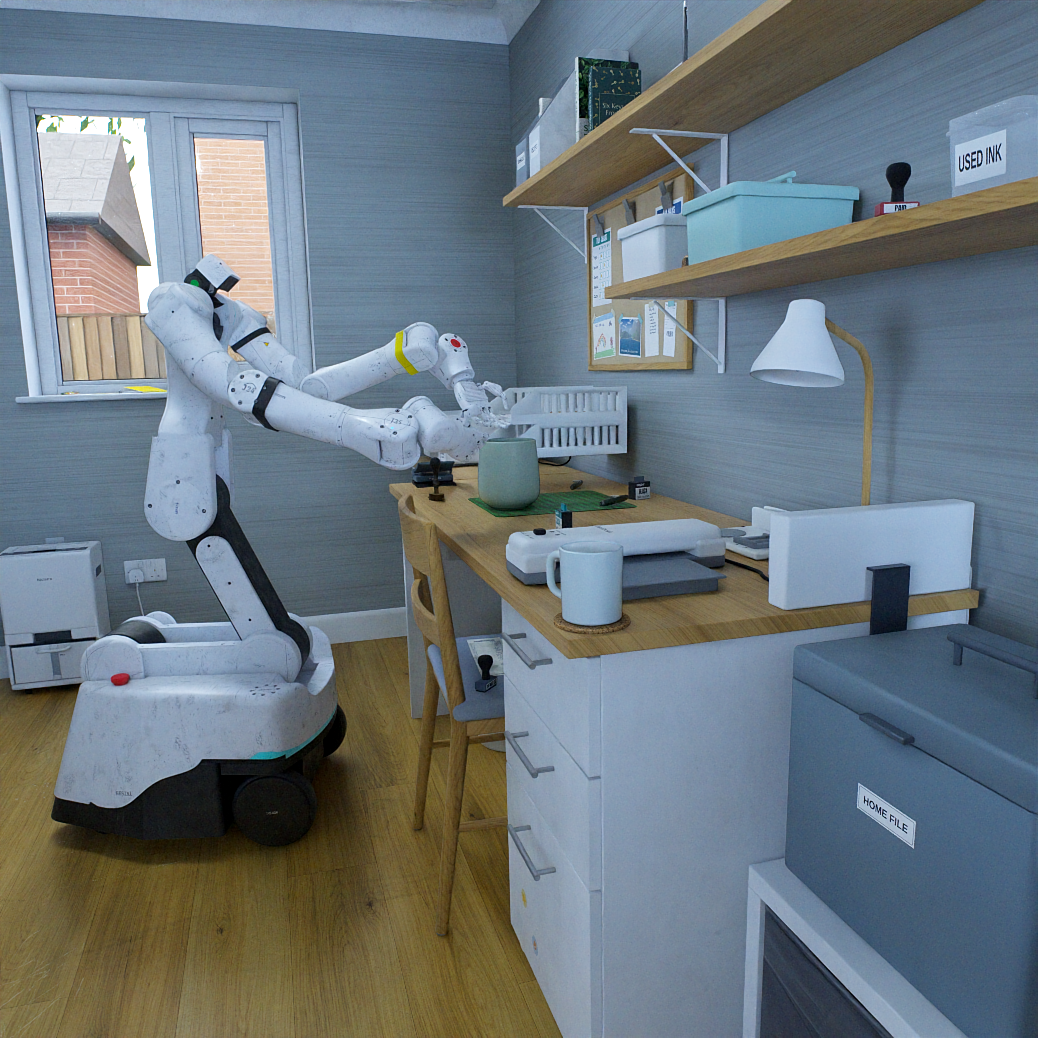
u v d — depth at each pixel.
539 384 3.183
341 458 3.321
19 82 2.878
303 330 3.364
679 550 1.366
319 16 3.025
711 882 1.170
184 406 1.934
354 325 3.253
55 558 2.852
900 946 0.889
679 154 1.965
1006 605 1.190
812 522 1.122
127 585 3.173
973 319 1.210
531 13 2.957
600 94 2.017
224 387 1.644
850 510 1.152
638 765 1.105
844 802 0.967
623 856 1.122
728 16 1.760
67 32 2.824
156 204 3.155
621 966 1.151
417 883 1.793
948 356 1.260
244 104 3.169
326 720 2.056
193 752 1.864
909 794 0.862
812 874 1.038
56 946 1.604
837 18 1.196
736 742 1.143
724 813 1.157
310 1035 1.377
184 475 1.919
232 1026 1.399
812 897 1.035
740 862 1.179
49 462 3.029
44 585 2.855
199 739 1.863
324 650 2.262
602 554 1.049
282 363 2.158
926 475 1.322
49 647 2.893
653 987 1.172
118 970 1.537
